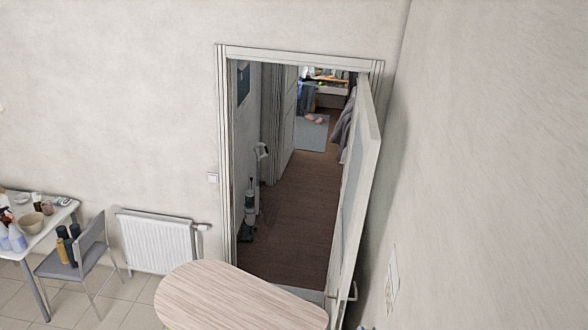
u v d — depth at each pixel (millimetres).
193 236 2940
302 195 4494
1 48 2412
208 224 2903
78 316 2906
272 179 4565
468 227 795
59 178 2913
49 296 3048
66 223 3165
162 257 3039
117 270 3101
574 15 522
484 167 755
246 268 3439
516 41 687
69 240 2607
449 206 930
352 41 2039
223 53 2176
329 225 4040
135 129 2563
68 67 2403
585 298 430
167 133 2537
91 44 2296
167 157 2640
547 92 564
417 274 1131
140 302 3053
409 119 1550
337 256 2215
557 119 530
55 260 2762
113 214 3017
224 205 2757
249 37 2118
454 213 889
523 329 545
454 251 857
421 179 1232
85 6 2181
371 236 2183
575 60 507
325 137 5879
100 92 2459
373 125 1493
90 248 2888
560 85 534
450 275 862
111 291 3128
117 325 2861
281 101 4192
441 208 990
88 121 2593
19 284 3132
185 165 2650
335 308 1974
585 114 472
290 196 4462
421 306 1049
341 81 6166
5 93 2587
